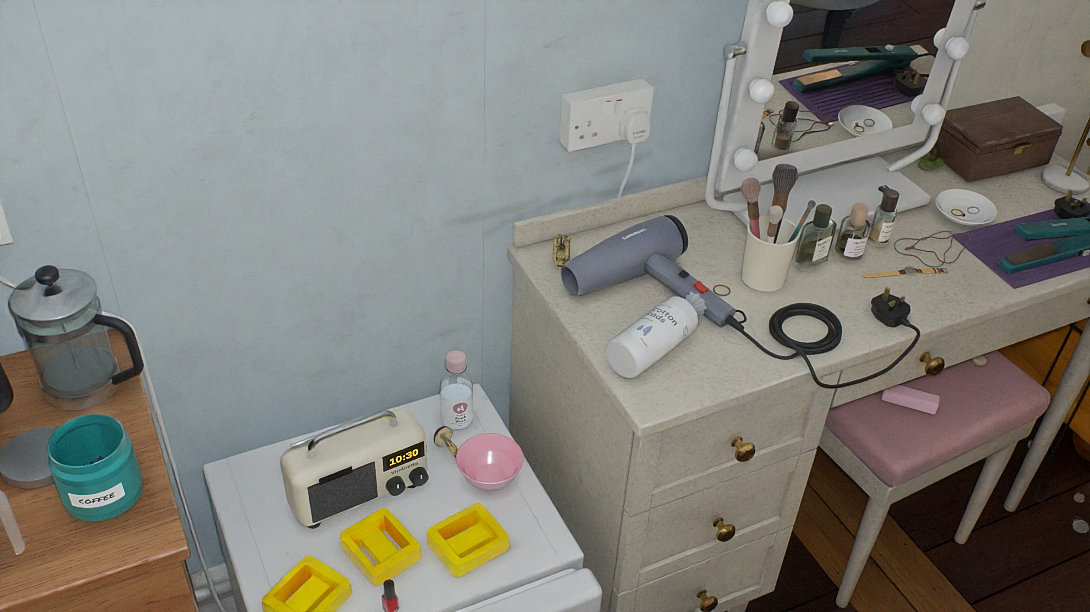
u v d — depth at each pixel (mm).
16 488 1280
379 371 1820
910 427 1881
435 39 1482
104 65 1303
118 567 1201
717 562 1799
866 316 1639
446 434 1719
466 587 1519
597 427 1611
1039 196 1916
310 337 1707
